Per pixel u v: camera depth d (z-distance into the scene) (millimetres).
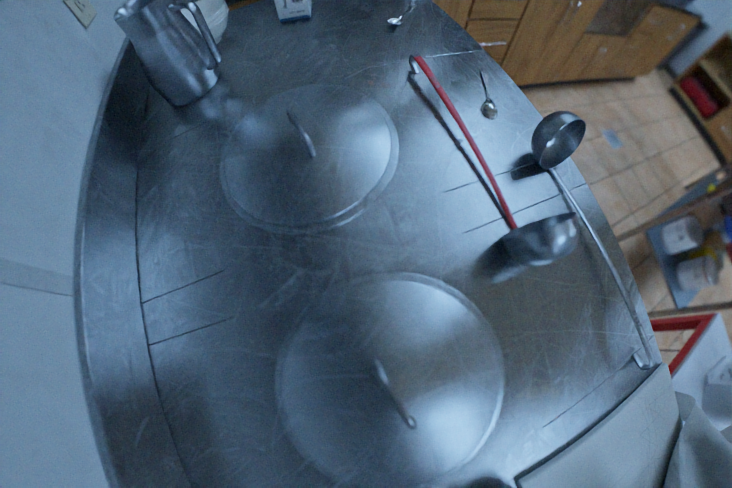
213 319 289
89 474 128
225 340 282
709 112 1493
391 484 225
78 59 235
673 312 897
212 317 289
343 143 336
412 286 292
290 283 304
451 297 290
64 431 128
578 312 293
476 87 405
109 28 305
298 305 296
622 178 1426
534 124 383
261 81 407
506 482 230
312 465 237
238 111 385
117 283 255
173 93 360
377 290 290
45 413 119
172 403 253
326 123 345
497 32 1017
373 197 332
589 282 304
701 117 1598
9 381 100
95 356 186
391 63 420
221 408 256
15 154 144
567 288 302
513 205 337
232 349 279
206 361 273
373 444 232
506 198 340
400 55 427
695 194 1080
